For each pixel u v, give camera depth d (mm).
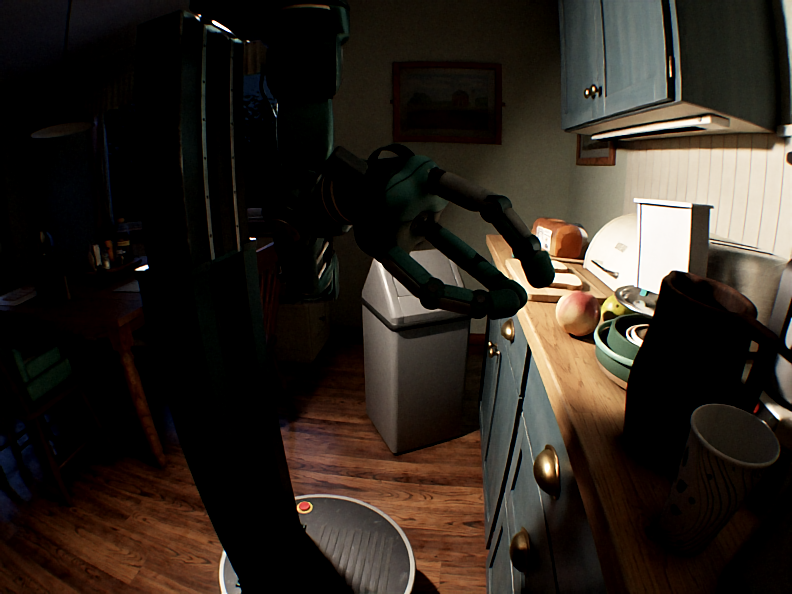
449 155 2323
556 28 1895
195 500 1364
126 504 1277
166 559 1074
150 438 1435
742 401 243
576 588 354
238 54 556
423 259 1572
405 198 279
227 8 404
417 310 1480
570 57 1162
